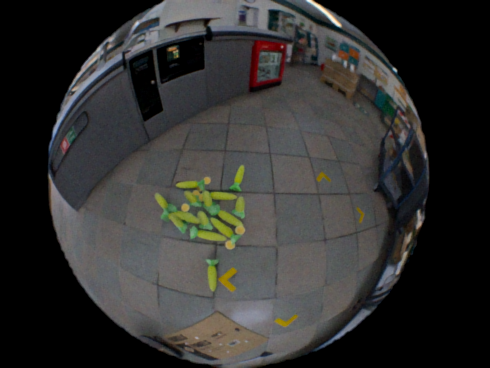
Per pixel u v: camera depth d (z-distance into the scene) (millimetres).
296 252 768
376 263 601
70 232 539
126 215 828
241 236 825
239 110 1480
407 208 515
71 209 703
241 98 1635
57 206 563
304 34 2631
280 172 1073
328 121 1528
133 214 841
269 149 1192
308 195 978
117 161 1027
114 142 900
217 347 341
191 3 657
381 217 845
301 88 2033
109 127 779
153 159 1102
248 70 1426
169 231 811
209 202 824
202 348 311
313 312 505
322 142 1291
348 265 670
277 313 543
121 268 603
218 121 1364
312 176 1066
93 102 501
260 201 948
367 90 3019
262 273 704
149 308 477
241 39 1008
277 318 519
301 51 2956
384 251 639
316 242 795
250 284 666
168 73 884
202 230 798
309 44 3049
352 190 1007
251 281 677
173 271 676
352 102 2211
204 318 515
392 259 438
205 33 756
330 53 3199
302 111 1573
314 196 974
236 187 947
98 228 718
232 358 236
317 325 411
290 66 2998
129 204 877
